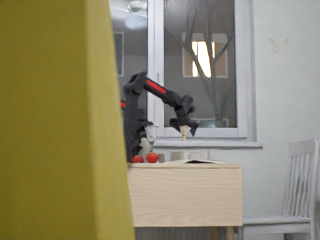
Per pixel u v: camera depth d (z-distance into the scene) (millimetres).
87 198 600
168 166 2906
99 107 655
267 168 3634
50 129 622
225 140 3761
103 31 723
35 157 618
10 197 612
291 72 3722
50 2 656
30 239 599
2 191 615
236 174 2896
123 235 700
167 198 2860
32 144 621
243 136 3749
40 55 643
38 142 621
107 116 691
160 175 2872
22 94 636
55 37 645
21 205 608
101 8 727
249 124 3784
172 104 3046
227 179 2890
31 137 623
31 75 639
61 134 619
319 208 3623
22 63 644
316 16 3782
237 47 3822
